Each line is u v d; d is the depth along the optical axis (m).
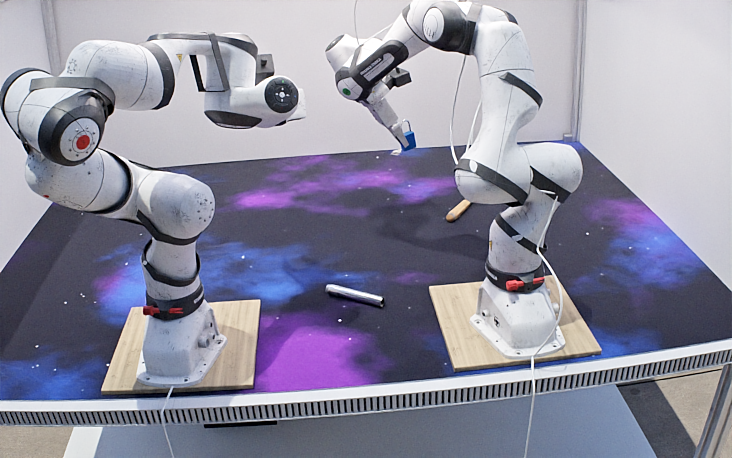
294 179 2.240
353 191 2.128
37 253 1.833
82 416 1.239
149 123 2.336
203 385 1.276
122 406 1.242
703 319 1.402
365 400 1.268
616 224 1.846
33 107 0.913
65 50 2.188
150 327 1.302
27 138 0.935
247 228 1.923
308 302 1.560
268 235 1.878
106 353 1.395
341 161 2.370
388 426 2.123
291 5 2.202
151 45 1.070
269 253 1.783
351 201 2.060
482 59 1.282
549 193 1.262
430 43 1.343
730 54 1.407
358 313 1.511
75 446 2.041
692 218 1.675
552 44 2.329
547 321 1.319
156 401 1.257
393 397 1.266
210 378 1.296
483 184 1.243
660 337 1.358
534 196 1.274
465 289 1.556
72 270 1.735
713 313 1.419
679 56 1.654
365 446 2.045
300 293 1.597
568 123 2.466
